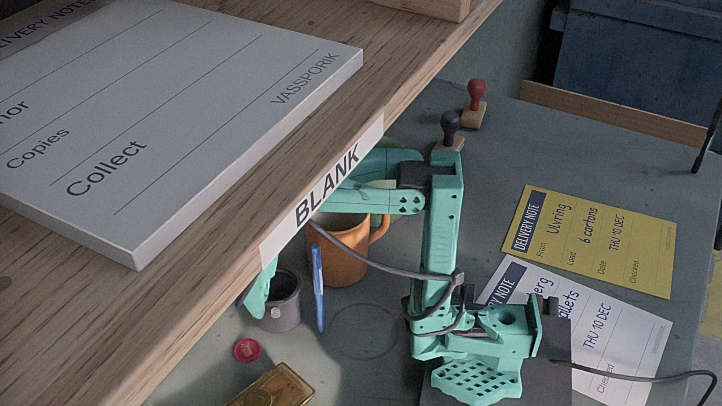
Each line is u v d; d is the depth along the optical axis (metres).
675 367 0.690
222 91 0.263
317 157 0.244
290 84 0.267
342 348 0.713
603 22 1.772
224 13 0.340
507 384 0.615
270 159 0.243
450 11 0.327
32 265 0.202
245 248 0.207
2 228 0.215
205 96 0.260
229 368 0.693
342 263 0.748
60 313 0.187
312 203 0.236
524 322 0.602
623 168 0.955
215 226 0.215
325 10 0.342
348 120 0.263
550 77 2.492
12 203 0.217
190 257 0.204
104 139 0.238
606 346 0.711
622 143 1.003
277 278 0.749
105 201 0.211
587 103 1.607
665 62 1.752
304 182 0.233
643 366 0.690
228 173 0.226
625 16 1.691
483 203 0.896
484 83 1.000
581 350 0.707
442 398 0.622
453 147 0.958
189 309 0.189
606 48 1.811
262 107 0.254
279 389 0.658
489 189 0.919
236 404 0.644
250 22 0.311
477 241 0.839
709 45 1.668
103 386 0.169
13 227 0.215
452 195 0.483
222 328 0.734
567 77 1.923
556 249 0.826
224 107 0.254
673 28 1.647
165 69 0.277
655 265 0.803
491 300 0.762
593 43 1.822
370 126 0.261
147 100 0.258
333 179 0.246
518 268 0.801
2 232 0.213
